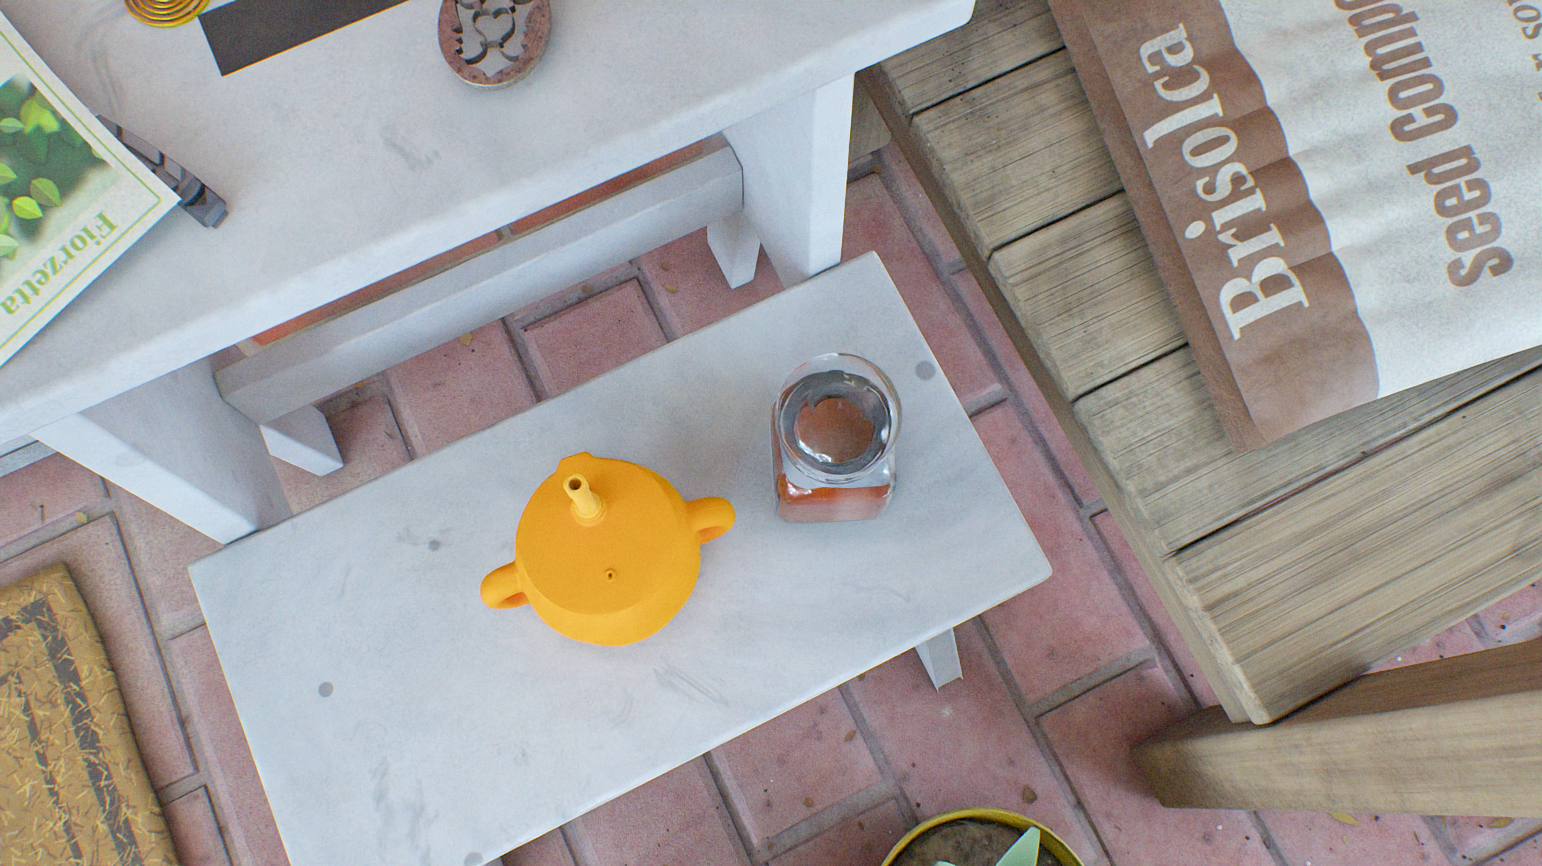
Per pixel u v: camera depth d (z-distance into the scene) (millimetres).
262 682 584
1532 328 608
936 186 735
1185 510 620
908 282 913
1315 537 615
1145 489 623
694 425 619
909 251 920
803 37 394
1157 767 772
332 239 375
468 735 576
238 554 602
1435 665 530
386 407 888
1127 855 796
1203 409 635
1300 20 650
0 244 368
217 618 592
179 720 825
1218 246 639
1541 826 801
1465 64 629
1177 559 613
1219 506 620
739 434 617
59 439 463
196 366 630
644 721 577
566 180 387
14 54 382
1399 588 608
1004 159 678
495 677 583
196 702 828
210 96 390
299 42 395
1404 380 613
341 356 664
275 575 598
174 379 585
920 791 808
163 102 389
